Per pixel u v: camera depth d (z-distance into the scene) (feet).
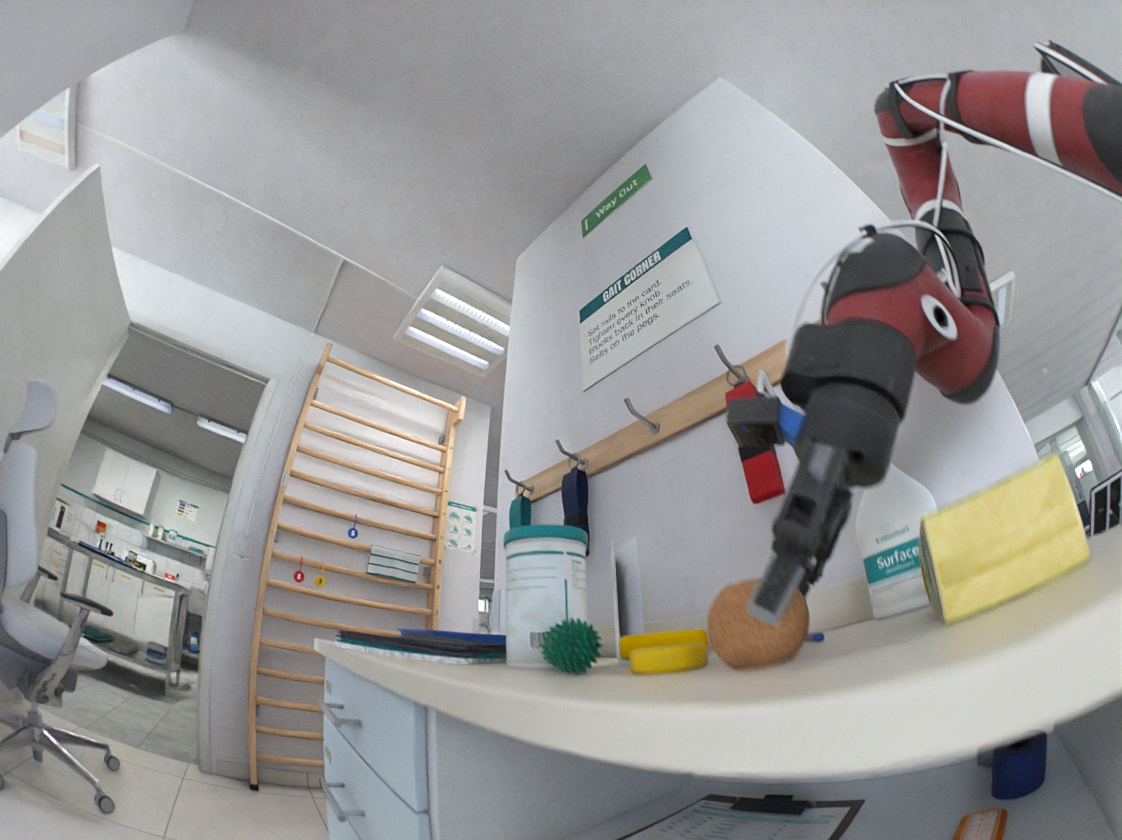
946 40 2.091
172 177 3.512
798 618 0.671
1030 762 0.338
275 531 4.985
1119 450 6.448
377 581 6.204
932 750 0.179
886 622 0.914
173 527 10.779
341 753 1.529
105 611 1.857
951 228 1.030
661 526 2.443
